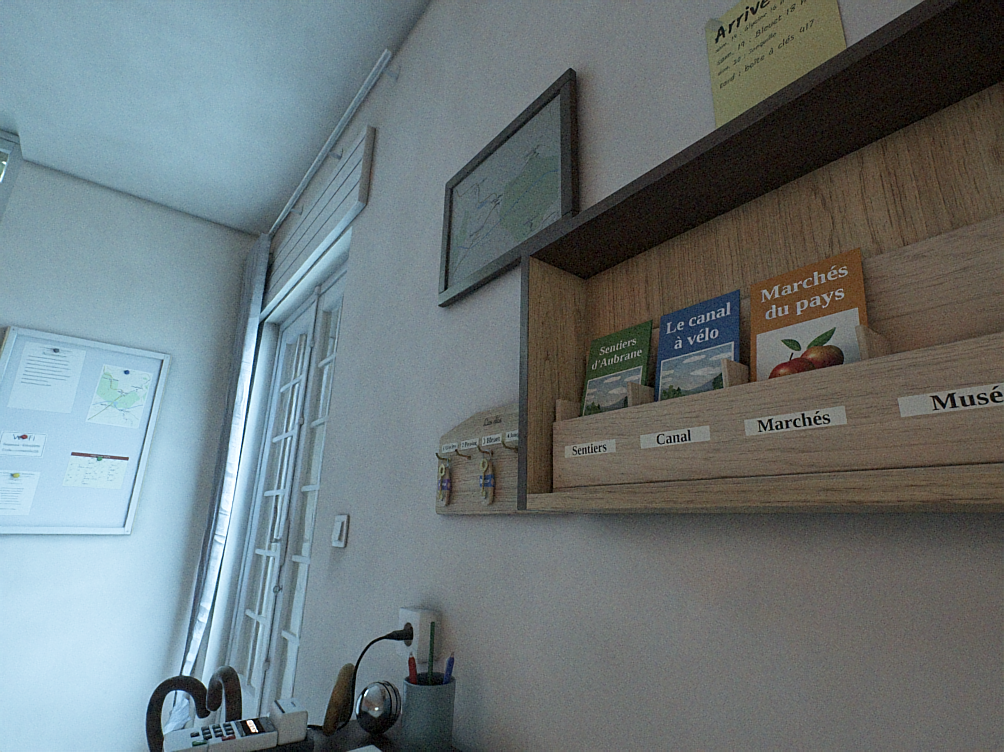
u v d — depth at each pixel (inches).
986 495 11.95
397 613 41.79
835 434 15.59
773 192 22.34
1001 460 12.66
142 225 105.49
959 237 16.22
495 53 47.71
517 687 29.57
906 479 13.17
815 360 17.99
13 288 91.17
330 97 79.88
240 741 27.13
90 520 90.38
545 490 25.31
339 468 58.20
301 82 77.33
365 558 48.41
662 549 23.96
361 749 29.11
